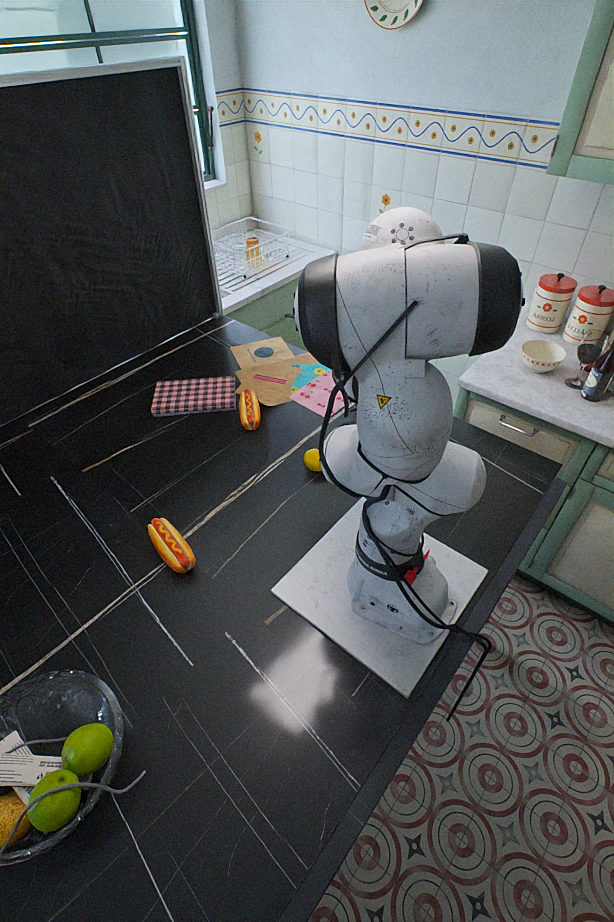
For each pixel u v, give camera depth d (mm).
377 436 494
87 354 1482
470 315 425
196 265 1653
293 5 1866
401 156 1914
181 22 1964
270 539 1072
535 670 1752
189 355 1625
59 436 1333
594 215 1610
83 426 1363
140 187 1382
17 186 1148
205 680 853
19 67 1626
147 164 1365
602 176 1276
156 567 1023
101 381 1521
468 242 476
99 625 931
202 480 1205
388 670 852
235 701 827
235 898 647
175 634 916
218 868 670
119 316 1510
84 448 1296
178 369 1564
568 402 1474
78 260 1338
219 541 1070
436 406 464
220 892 652
